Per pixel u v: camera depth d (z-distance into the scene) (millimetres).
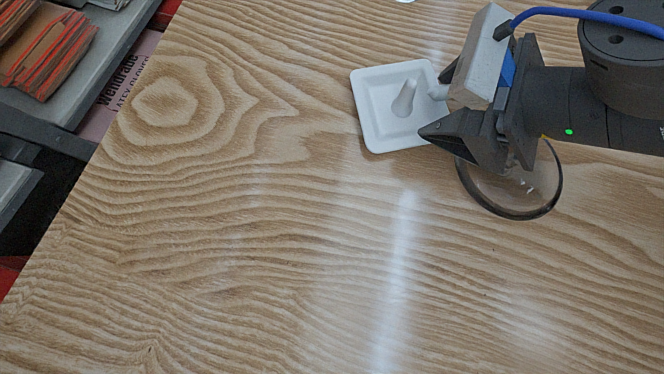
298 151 404
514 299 334
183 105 432
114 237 359
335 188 383
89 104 498
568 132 270
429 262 348
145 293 336
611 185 386
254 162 397
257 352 314
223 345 316
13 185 422
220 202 376
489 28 288
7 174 427
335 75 453
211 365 310
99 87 508
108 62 515
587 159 399
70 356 314
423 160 399
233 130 416
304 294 335
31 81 421
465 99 273
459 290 337
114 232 361
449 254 352
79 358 314
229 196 379
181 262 348
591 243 358
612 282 342
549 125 277
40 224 1023
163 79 450
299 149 405
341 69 457
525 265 347
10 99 475
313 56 467
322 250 353
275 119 423
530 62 307
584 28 218
